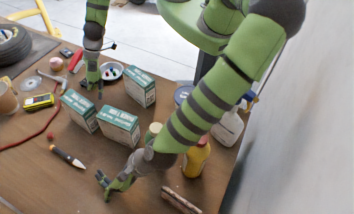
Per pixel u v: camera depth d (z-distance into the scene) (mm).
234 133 654
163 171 664
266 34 319
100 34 686
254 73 329
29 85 848
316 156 277
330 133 264
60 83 870
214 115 374
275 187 380
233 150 727
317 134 301
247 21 338
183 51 2426
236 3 505
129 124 620
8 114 745
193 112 377
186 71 2212
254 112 1111
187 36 873
